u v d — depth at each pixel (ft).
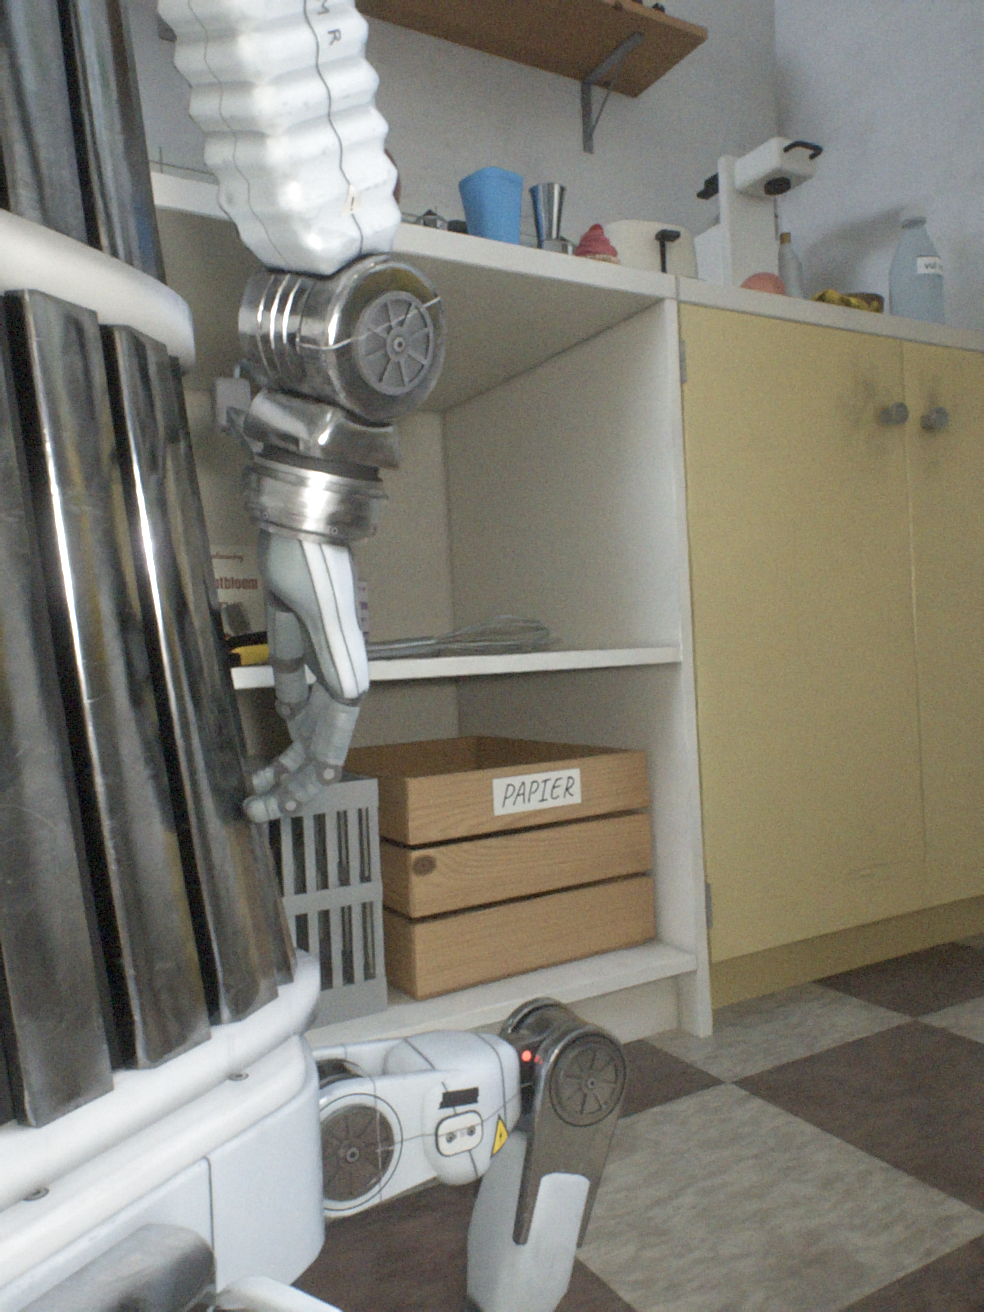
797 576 4.142
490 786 3.581
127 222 1.395
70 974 1.235
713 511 3.917
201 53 1.164
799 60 6.730
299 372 1.344
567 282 3.603
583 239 3.933
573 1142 1.757
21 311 1.237
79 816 1.340
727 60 6.676
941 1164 2.864
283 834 3.203
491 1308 1.730
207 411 4.798
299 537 1.395
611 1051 1.786
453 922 3.485
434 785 3.459
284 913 1.737
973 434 4.749
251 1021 1.501
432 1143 1.632
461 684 5.392
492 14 5.399
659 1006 3.885
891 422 4.459
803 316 4.194
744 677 3.978
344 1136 1.569
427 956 3.427
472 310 3.847
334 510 1.376
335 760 1.538
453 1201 2.774
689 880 3.834
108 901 1.314
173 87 4.844
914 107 5.994
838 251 6.500
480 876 3.549
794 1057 3.612
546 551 4.609
